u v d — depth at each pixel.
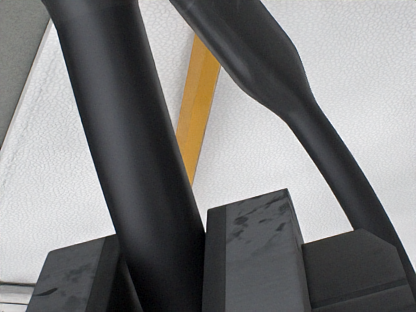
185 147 0.255
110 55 0.078
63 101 0.238
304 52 0.239
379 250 0.078
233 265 0.074
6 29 0.213
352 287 0.074
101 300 0.075
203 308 0.069
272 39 0.189
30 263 0.319
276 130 0.271
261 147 0.278
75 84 0.079
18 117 0.240
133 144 0.078
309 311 0.070
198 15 0.185
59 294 0.078
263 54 0.187
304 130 0.189
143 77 0.079
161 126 0.079
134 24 0.079
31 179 0.269
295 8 0.222
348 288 0.074
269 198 0.084
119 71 0.078
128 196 0.078
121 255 0.083
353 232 0.083
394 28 0.237
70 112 0.243
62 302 0.076
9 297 0.328
